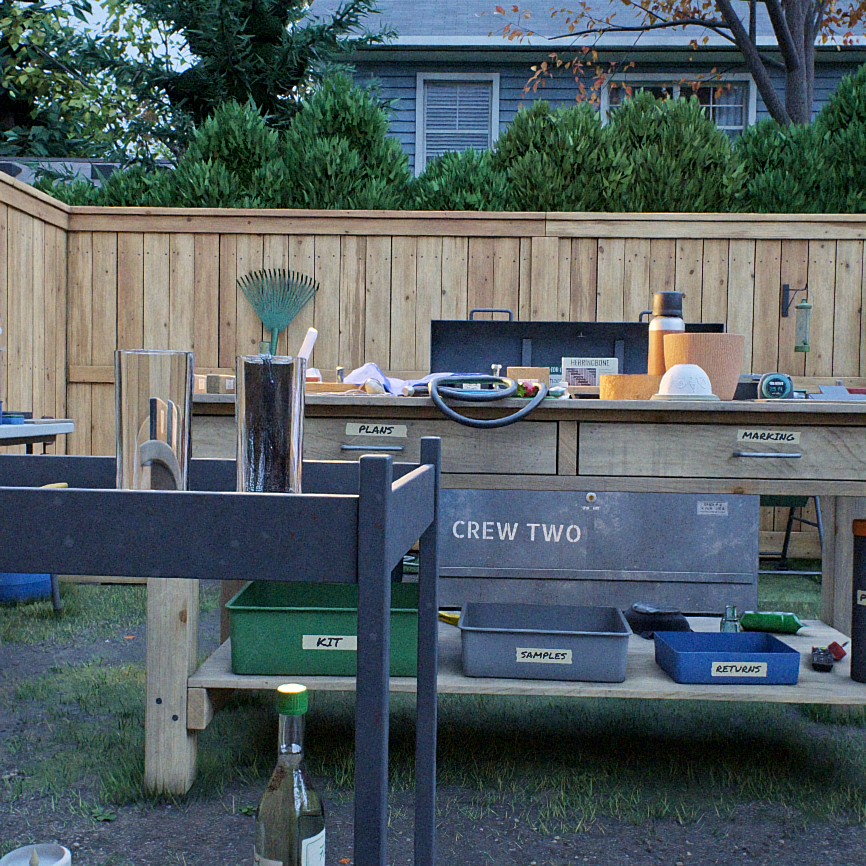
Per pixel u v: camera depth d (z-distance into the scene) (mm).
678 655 2095
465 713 2655
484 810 2033
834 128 6425
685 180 6127
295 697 1010
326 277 5345
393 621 2103
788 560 5256
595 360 2676
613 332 4266
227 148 6473
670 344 2249
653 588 3607
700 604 3604
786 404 1996
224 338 5369
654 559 3604
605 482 2045
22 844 1847
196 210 5323
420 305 5333
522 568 3619
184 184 6213
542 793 2125
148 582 2079
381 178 6395
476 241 5316
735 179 6157
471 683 2078
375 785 711
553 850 1858
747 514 3590
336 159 6179
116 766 2193
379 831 712
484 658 2114
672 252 5288
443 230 5302
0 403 3280
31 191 4866
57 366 5278
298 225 5324
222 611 2725
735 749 2386
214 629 3579
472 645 2114
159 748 2089
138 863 1786
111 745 2377
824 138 6315
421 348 5339
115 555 731
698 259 5284
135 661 3137
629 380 2214
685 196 6087
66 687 2845
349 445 2059
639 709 2674
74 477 1150
